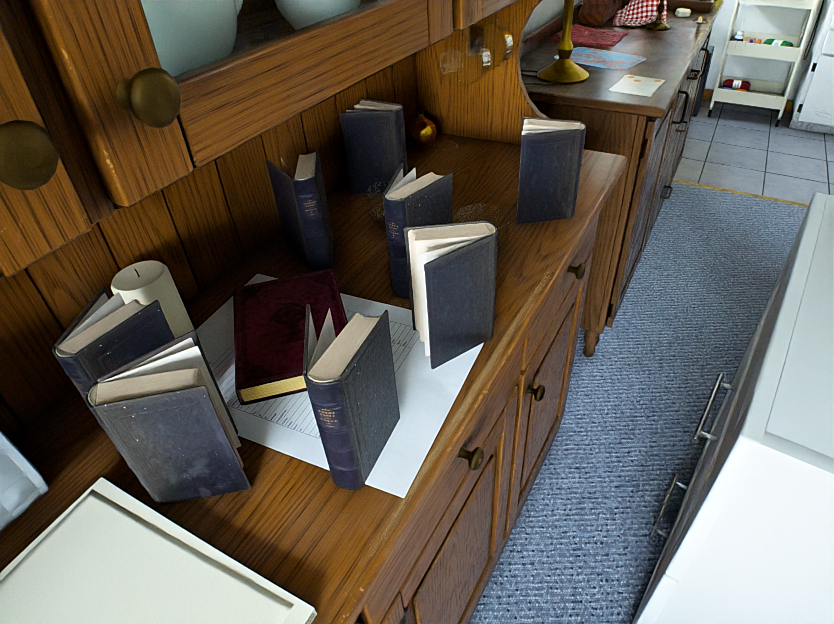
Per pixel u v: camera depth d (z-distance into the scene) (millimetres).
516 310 712
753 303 1999
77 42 264
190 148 347
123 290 610
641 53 1604
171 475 491
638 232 1696
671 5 2055
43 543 479
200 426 458
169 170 335
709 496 737
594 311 1695
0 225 258
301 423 588
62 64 267
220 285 798
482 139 1153
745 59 3414
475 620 1219
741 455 666
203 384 460
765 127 3264
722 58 3180
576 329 1278
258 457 558
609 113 1320
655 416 1630
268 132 814
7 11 249
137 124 307
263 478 538
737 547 760
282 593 437
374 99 1028
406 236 602
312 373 437
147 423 444
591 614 1210
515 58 1015
